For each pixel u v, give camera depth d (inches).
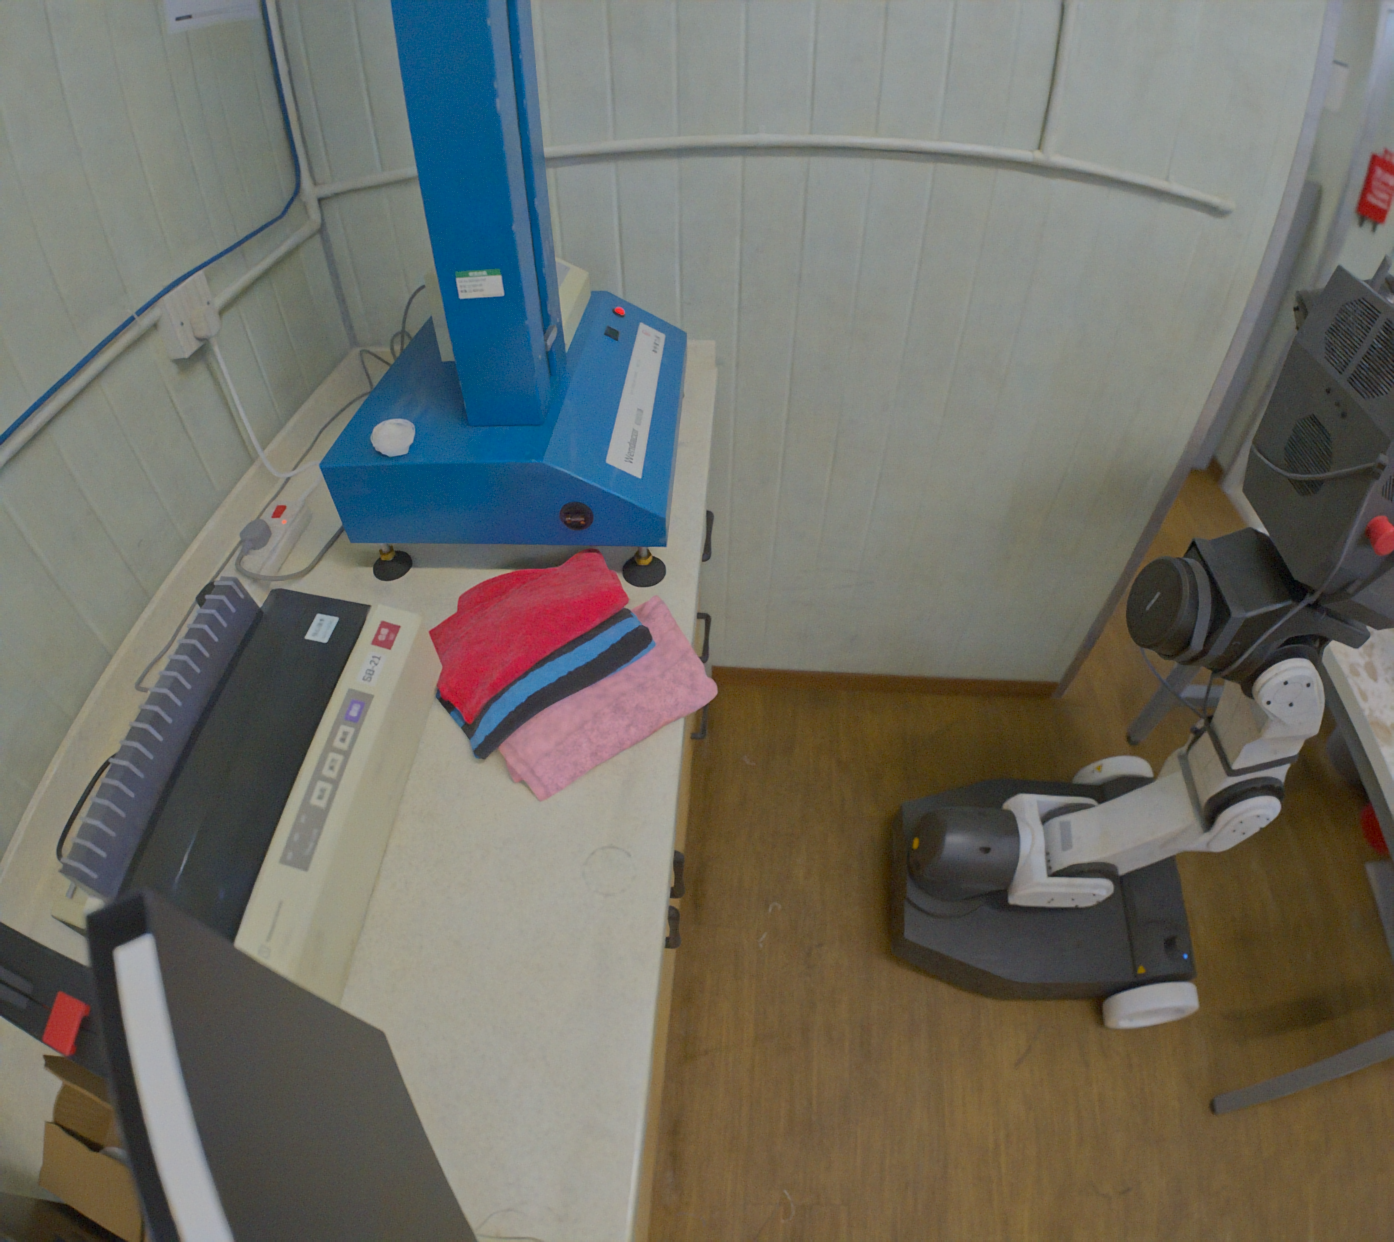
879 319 42.93
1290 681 26.09
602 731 25.53
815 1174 41.74
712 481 54.09
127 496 27.35
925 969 50.20
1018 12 27.50
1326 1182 32.66
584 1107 17.74
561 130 35.51
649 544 30.17
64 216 20.11
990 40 29.04
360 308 44.67
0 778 20.17
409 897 22.16
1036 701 70.03
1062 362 43.23
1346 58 48.44
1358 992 43.98
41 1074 15.95
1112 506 51.52
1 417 19.40
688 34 31.00
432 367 33.24
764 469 52.82
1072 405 45.53
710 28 30.66
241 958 12.29
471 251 23.26
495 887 22.51
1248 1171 35.92
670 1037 49.23
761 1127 44.36
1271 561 25.53
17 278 18.61
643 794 24.97
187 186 27.16
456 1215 14.74
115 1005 8.91
